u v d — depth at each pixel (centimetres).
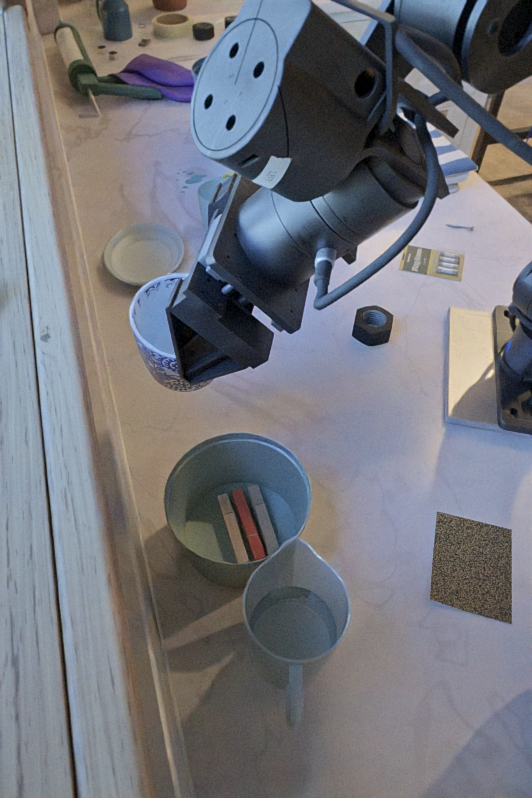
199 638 45.8
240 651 45.2
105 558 26.6
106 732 22.0
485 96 183.5
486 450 57.6
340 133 24.2
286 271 33.1
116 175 91.2
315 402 61.5
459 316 68.6
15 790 20.9
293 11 21.1
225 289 32.5
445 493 54.4
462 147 196.1
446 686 43.6
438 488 54.7
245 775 40.0
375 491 54.5
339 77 23.0
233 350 34.2
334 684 43.7
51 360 34.6
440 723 42.1
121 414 60.4
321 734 41.6
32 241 42.3
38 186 47.1
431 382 63.3
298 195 26.7
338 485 54.9
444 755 40.8
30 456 30.2
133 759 21.5
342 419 60.0
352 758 40.6
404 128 29.2
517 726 41.9
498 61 25.8
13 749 21.7
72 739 22.1
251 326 34.4
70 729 22.5
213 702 42.9
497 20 24.1
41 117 56.3
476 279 74.8
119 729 22.1
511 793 39.3
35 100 57.7
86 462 30.0
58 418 31.8
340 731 41.7
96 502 28.5
